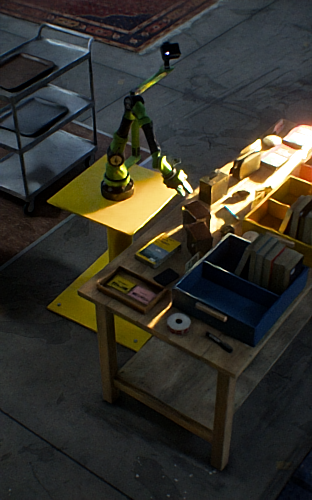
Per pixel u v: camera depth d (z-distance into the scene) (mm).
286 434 3405
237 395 3333
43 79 4282
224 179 3495
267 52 6568
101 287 3024
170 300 3010
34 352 3793
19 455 3314
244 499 3146
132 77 6186
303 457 3309
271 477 3230
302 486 3192
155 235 3339
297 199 3199
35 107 4765
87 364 3731
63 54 4590
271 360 3496
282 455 3317
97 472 3247
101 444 3360
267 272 2946
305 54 6539
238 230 3368
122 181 3524
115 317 3970
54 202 3558
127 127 3353
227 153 5272
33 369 3705
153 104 5826
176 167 5130
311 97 5922
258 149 3893
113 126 5561
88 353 3789
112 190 3558
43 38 4762
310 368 3714
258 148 3891
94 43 6706
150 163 5168
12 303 4073
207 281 3085
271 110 5756
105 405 3531
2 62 4454
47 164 4882
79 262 4343
